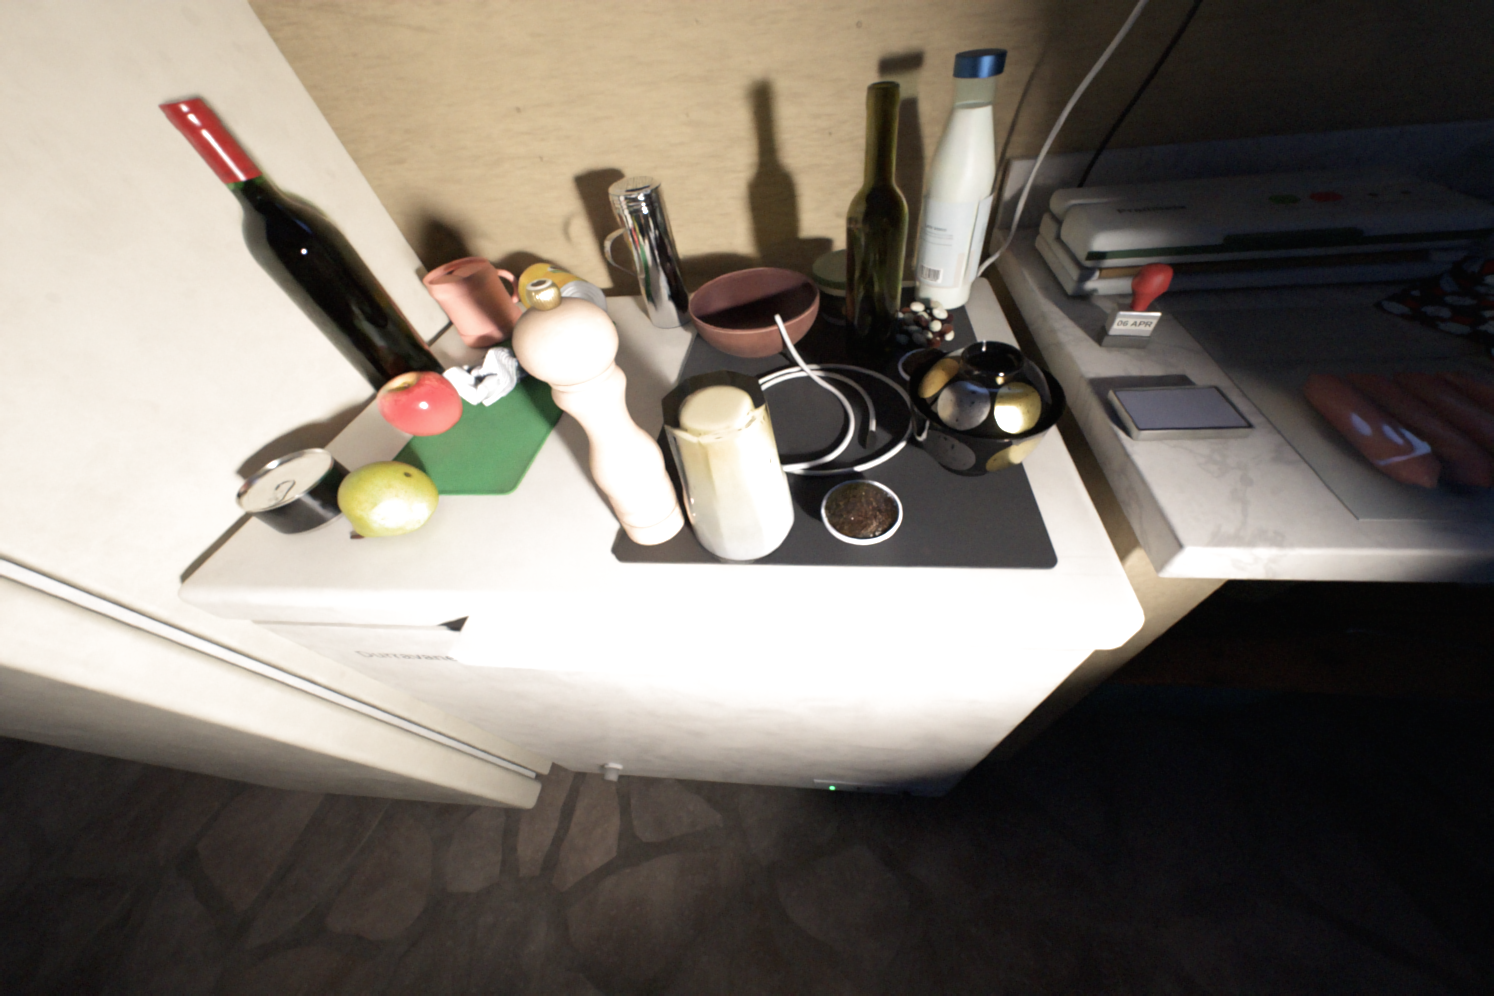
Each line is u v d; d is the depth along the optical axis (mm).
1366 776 921
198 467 466
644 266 593
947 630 352
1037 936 814
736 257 791
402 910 916
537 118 664
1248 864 852
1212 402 405
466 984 840
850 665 431
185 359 457
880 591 357
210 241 476
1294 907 811
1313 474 358
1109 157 631
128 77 422
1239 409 394
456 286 604
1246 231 482
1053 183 658
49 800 1113
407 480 413
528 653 370
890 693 481
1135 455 386
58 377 383
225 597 417
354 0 587
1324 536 322
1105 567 354
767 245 773
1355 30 543
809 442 470
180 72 455
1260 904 816
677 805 992
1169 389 421
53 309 381
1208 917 811
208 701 472
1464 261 507
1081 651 377
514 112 661
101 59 406
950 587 354
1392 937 776
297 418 552
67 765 1165
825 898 872
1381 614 726
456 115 669
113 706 455
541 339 256
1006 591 348
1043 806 935
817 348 583
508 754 898
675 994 807
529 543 420
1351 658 689
